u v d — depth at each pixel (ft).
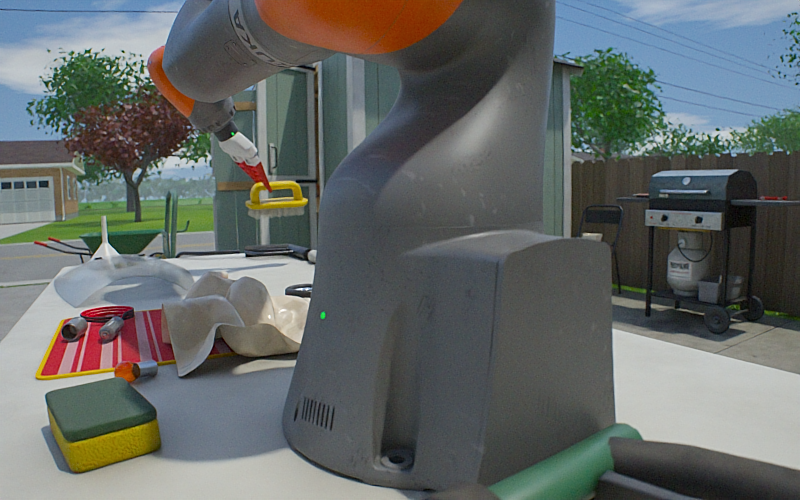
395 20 1.058
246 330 1.726
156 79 3.171
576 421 1.027
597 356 1.041
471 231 1.063
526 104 1.189
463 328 0.972
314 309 1.217
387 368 1.068
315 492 0.988
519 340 0.918
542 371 0.958
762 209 11.529
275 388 1.557
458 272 0.987
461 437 0.951
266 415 1.357
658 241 14.230
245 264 4.385
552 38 1.262
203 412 1.364
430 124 1.156
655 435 1.176
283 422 1.257
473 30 1.143
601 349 1.045
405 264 1.057
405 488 0.999
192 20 1.967
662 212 11.143
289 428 1.199
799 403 1.275
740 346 9.261
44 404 1.356
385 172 1.092
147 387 1.533
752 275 10.809
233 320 1.827
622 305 13.213
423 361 1.028
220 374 1.673
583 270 0.992
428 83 1.306
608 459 0.913
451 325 0.998
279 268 4.122
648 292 11.846
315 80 19.141
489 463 0.911
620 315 12.161
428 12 1.051
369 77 12.257
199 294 2.098
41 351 1.858
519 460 0.951
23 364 1.695
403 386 1.073
